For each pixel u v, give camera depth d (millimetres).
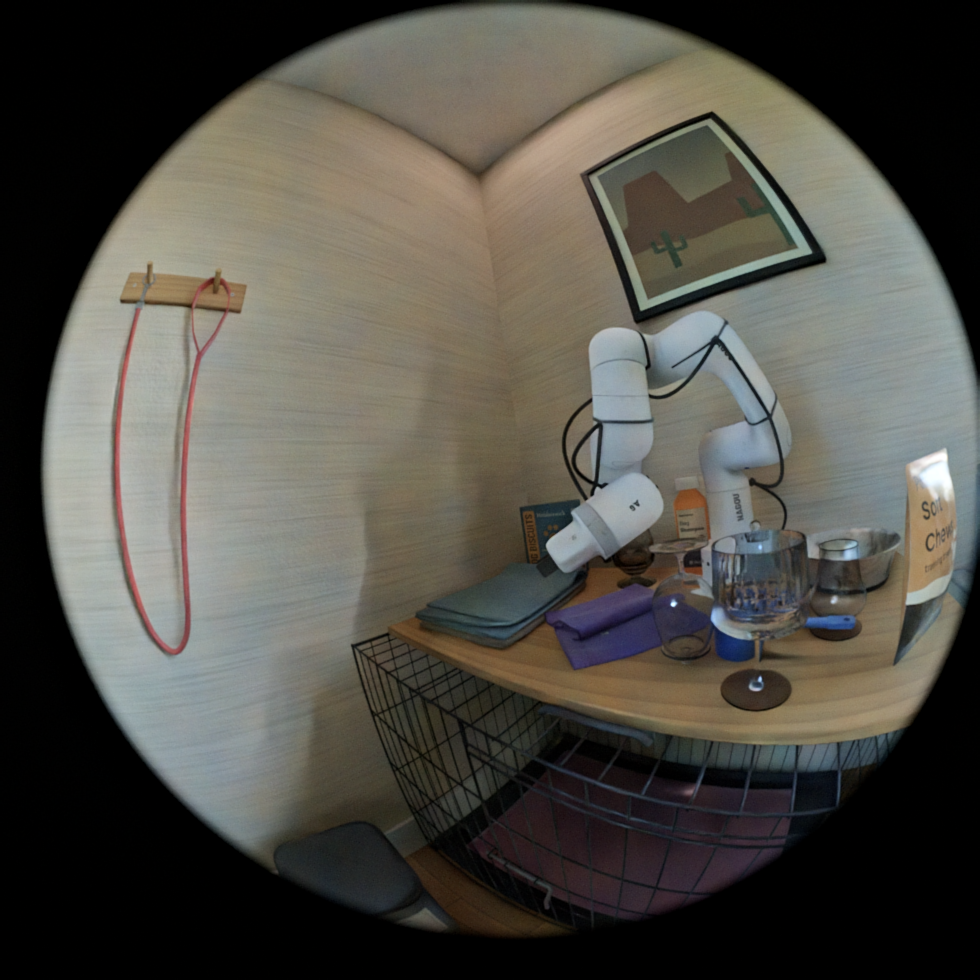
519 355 990
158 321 305
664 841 357
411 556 651
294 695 401
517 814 531
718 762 539
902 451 344
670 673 276
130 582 227
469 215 1016
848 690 138
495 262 1052
